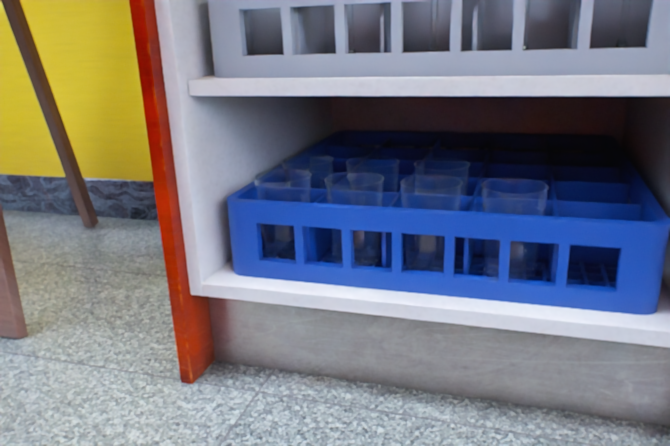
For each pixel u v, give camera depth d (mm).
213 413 720
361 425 689
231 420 706
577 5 566
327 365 780
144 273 1140
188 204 717
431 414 704
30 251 1276
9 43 1418
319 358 780
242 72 675
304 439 669
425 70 615
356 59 632
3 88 1465
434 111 1155
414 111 1166
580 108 1076
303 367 792
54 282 1114
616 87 557
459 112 1141
